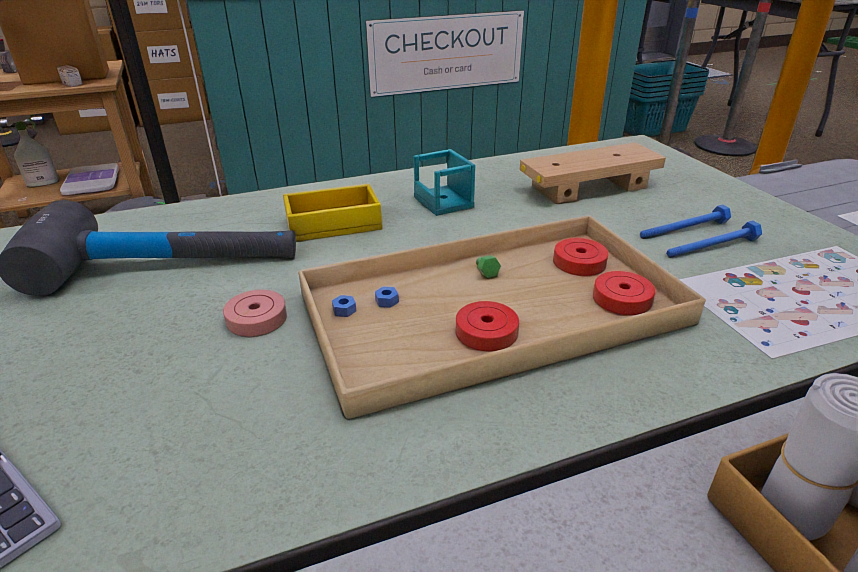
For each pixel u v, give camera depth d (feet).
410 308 1.944
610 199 2.701
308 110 6.933
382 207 2.640
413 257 2.126
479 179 2.908
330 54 6.697
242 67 6.436
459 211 2.602
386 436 1.494
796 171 3.897
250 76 6.512
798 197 3.573
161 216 2.574
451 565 1.200
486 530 1.267
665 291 1.992
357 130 7.276
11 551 1.204
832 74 10.074
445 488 1.359
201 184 9.016
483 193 2.765
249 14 6.195
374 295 2.010
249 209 2.630
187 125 11.489
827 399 1.071
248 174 7.069
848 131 10.988
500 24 7.224
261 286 2.092
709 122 11.488
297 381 1.670
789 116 5.706
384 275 2.117
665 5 16.162
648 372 1.695
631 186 2.767
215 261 2.242
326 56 6.693
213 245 2.168
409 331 1.838
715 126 11.277
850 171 3.919
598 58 4.661
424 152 7.763
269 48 6.435
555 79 7.905
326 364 1.716
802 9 5.295
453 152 2.652
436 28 6.967
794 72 5.506
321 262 2.232
